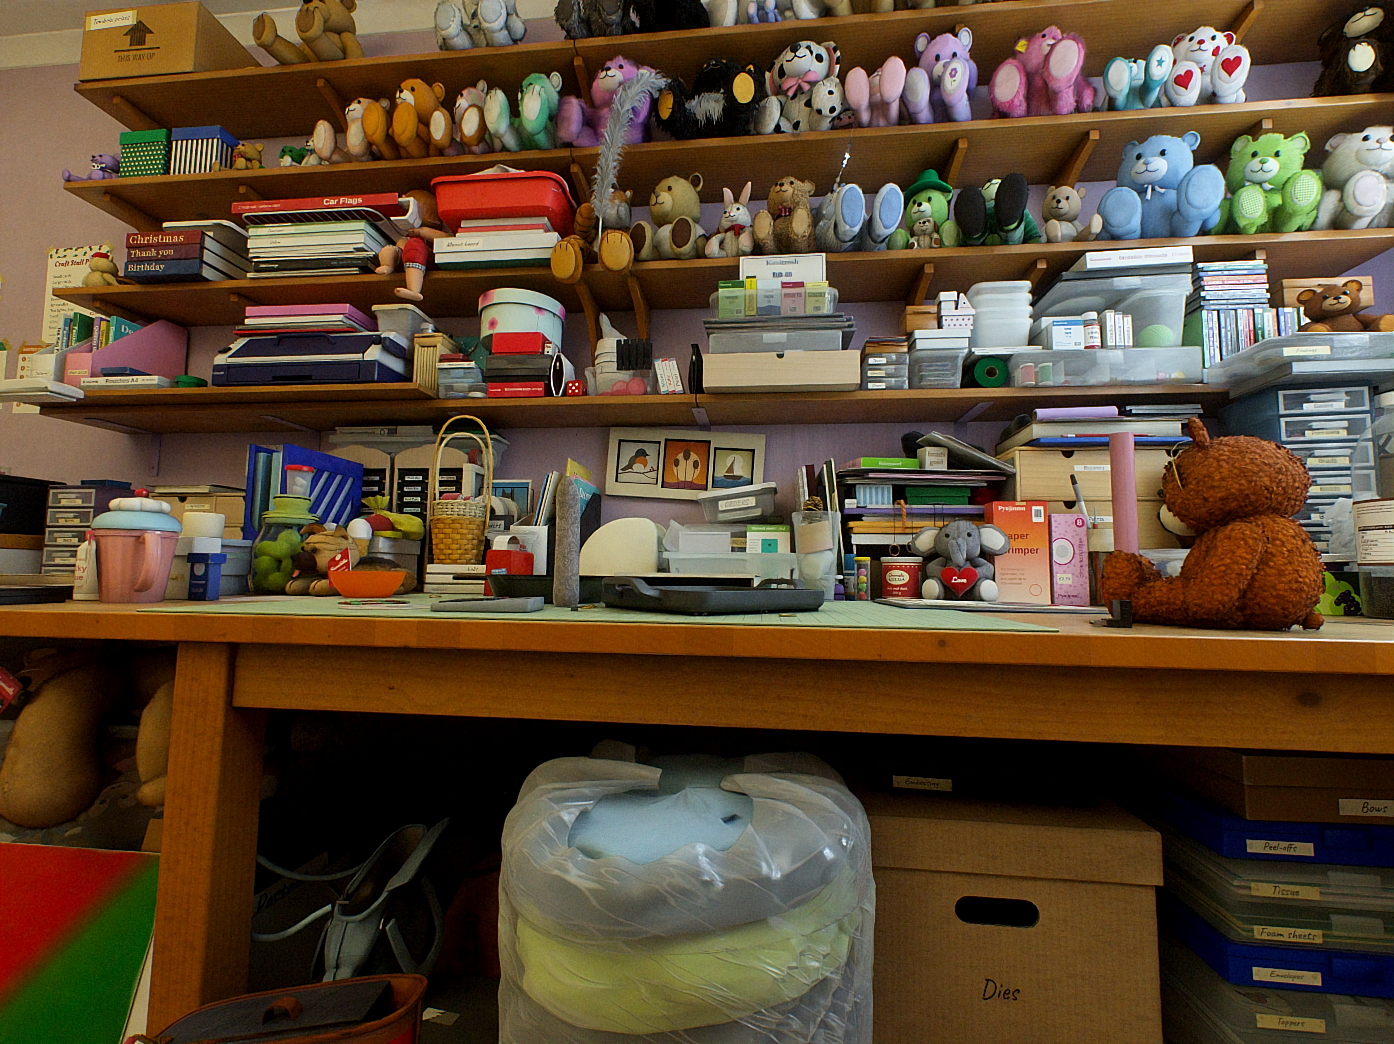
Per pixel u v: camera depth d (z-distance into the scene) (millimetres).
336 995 589
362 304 1610
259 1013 583
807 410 1419
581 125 1415
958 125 1351
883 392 1319
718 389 1332
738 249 1383
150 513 861
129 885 765
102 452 1774
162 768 716
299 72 1560
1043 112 1336
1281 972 693
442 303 1597
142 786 708
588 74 1555
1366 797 695
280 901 866
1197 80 1277
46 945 751
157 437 1753
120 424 1642
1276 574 604
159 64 1598
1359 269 1437
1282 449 634
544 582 882
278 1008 585
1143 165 1283
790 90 1404
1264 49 1456
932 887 681
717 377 1311
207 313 1679
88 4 1791
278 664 677
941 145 1401
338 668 668
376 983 597
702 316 1607
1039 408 1252
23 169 1892
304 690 671
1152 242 1283
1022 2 1358
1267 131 1312
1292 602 601
